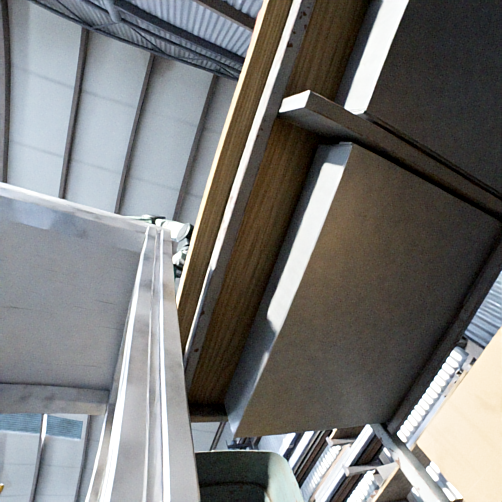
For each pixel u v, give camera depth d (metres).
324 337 0.535
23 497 7.186
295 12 0.385
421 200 0.486
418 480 0.638
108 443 0.447
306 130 0.497
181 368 0.186
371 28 0.410
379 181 0.442
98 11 3.459
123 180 4.748
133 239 0.421
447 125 0.444
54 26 4.014
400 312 0.583
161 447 0.134
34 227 0.400
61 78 4.230
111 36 3.981
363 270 0.502
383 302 0.552
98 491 0.382
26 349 0.465
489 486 0.265
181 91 4.504
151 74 4.382
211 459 1.055
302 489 3.756
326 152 0.467
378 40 0.389
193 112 4.649
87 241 0.434
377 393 0.682
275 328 0.508
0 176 4.474
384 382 0.672
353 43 0.461
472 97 0.439
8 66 4.085
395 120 0.410
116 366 0.513
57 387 0.505
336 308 0.516
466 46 0.400
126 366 0.168
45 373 0.493
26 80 4.191
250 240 0.545
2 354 0.455
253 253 0.557
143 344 0.193
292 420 0.611
